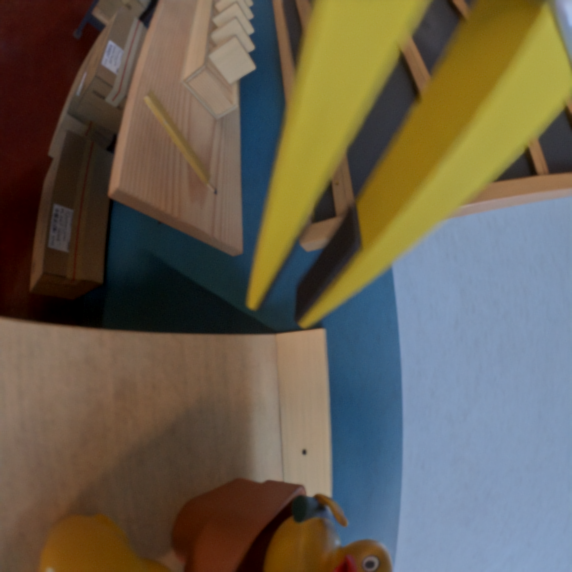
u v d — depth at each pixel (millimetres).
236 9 293
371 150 304
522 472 156
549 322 167
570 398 126
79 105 546
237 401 235
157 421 146
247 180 415
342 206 302
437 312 257
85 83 539
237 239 386
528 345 184
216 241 341
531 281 189
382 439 269
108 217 682
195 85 292
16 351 69
